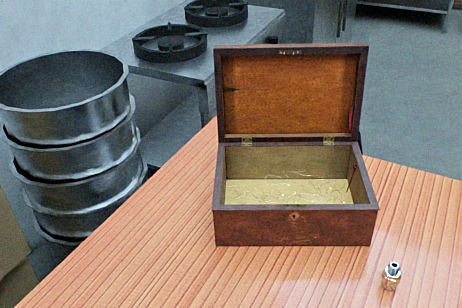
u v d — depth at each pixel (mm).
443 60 3608
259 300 872
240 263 947
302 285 898
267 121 1097
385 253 958
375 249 968
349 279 907
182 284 908
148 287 904
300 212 917
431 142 2696
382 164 1207
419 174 1169
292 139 1099
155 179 1182
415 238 991
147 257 967
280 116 1090
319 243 973
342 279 907
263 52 991
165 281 915
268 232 955
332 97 1061
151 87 2650
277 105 1075
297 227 944
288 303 865
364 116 2954
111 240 1010
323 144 1091
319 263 941
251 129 1109
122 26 2281
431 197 1097
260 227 946
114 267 948
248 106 1078
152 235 1019
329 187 1125
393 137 2749
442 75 3397
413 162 2543
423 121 2886
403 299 865
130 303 875
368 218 923
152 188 1152
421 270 920
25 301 885
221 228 951
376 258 948
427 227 1016
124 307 868
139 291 897
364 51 984
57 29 1905
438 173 2458
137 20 2380
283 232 954
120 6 2231
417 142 2699
